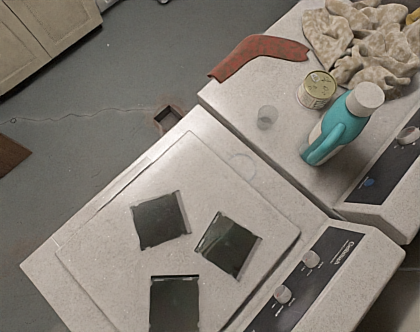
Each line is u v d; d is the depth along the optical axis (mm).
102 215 745
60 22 1758
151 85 1959
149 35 2089
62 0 1678
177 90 1950
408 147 737
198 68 2007
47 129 1846
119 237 729
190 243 726
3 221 1661
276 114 873
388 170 724
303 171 817
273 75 916
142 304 681
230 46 2069
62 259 710
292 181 837
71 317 692
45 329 1493
